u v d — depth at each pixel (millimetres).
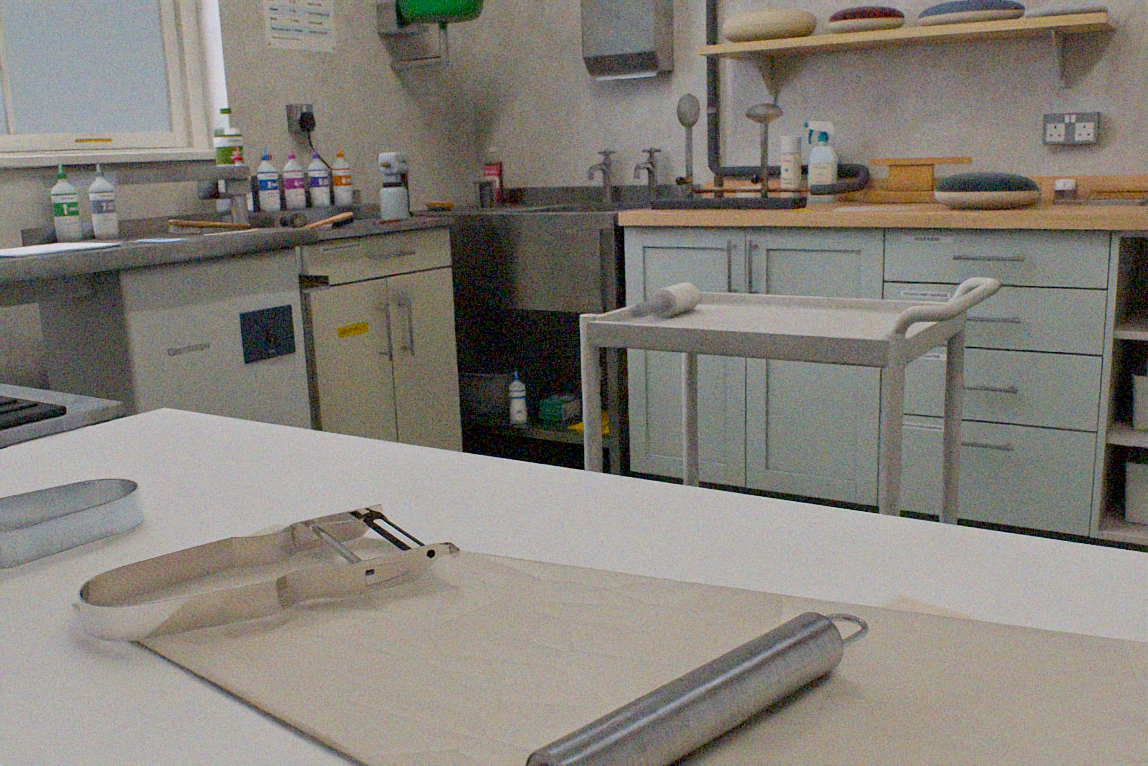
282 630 394
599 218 3187
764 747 305
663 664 357
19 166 2590
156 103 3088
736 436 3121
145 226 2711
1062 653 352
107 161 2790
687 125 3159
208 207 2992
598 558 459
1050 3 2946
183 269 2357
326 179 3223
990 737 304
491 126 4058
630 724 284
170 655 376
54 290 2209
